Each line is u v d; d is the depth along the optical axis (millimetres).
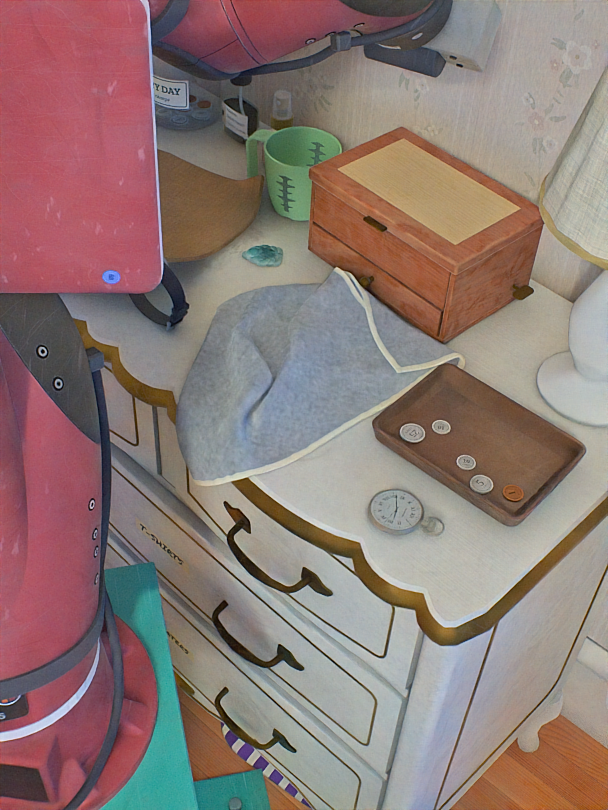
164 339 1079
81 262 516
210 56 724
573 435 1012
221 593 1212
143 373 1042
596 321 961
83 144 468
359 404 1023
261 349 1072
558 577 1087
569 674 1588
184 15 693
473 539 916
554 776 1583
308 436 990
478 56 855
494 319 1128
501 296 1117
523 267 1114
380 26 748
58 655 667
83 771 744
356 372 1042
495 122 1177
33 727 695
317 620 1066
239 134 1332
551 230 881
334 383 1037
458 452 983
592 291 965
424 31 798
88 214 495
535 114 1135
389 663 1016
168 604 1356
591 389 1025
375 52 881
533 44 1090
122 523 1334
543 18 1066
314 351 1047
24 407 591
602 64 1048
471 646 975
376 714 1095
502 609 879
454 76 1183
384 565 892
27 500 601
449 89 1197
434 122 1238
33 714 684
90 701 735
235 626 1232
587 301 969
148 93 458
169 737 789
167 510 1203
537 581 905
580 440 1007
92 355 653
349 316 1106
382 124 1297
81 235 504
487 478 959
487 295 1092
